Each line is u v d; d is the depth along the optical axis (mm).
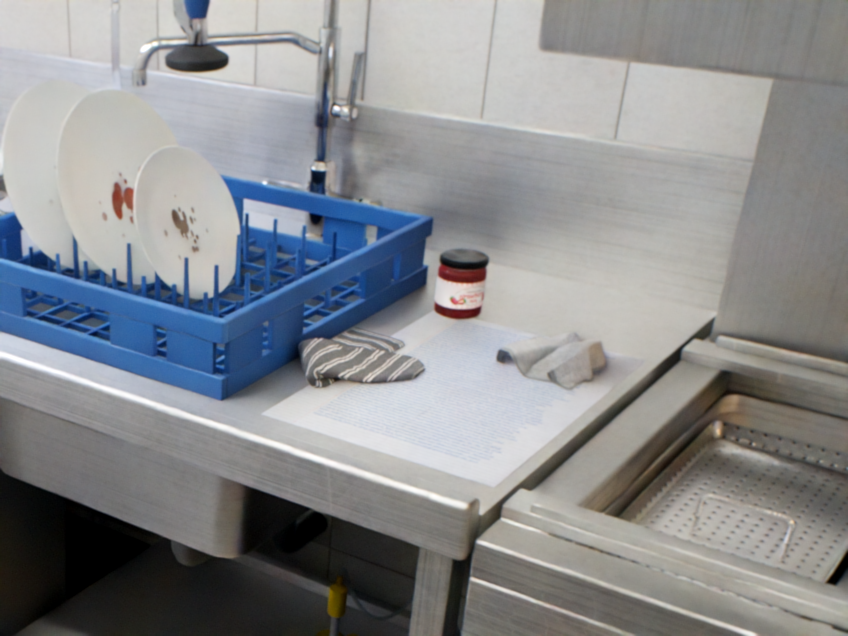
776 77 923
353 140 1973
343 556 2399
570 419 1473
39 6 2265
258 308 1519
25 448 1888
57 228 1838
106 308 1577
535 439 1432
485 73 1819
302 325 1614
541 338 1621
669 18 949
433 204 1937
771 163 1542
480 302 1728
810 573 1375
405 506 1312
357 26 1908
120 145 1797
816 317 1588
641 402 1543
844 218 1519
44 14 2267
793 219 1554
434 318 1738
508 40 1778
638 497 1477
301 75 2003
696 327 1699
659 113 1697
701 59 947
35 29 2294
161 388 1562
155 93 2166
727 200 1672
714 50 939
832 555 1404
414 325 1718
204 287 1774
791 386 1620
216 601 2353
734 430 1633
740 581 1186
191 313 1498
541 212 1836
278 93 2018
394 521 1330
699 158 1670
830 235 1537
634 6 960
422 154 1911
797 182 1533
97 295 1577
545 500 1317
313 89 2001
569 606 1248
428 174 1920
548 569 1244
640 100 1705
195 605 2343
